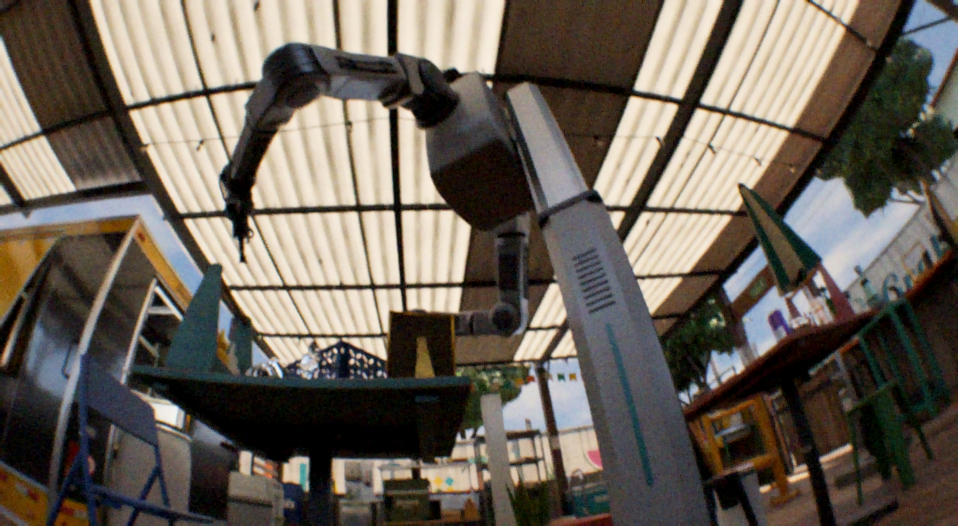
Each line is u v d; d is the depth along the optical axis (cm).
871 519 59.2
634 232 389.5
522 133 78.9
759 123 266.1
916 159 492.4
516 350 594.1
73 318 158.6
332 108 244.4
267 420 76.5
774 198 359.9
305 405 68.7
